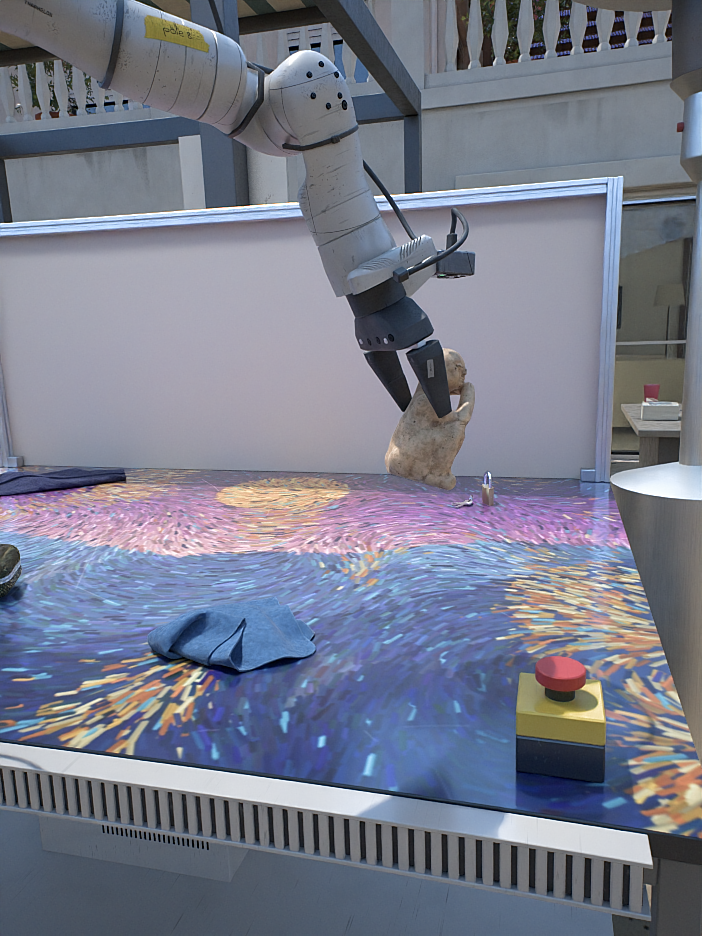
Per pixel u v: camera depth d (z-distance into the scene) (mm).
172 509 1487
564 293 1569
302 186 691
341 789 590
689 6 1712
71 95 10145
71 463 1983
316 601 974
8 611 979
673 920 551
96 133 5288
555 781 587
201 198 2243
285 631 856
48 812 639
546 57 5809
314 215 693
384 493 1563
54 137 5381
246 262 1741
